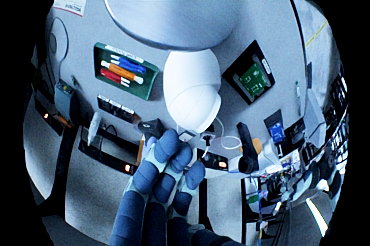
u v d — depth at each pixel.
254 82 0.194
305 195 2.475
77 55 0.138
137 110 0.312
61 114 0.203
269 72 0.174
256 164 0.272
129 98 0.273
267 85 0.193
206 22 0.066
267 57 0.159
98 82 0.220
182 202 0.064
